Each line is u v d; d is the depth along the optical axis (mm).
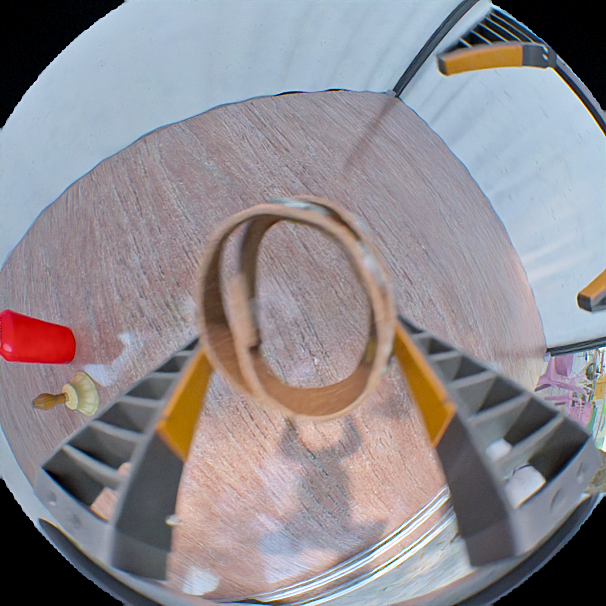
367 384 70
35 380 222
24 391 195
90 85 127
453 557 1011
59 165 236
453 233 553
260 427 352
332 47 373
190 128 426
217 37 225
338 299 428
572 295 464
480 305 531
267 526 306
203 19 146
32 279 256
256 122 472
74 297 298
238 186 424
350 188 488
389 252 478
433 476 406
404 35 332
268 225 97
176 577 182
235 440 337
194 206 395
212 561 243
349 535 333
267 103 498
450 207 576
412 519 358
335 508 344
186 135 420
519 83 224
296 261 422
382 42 371
